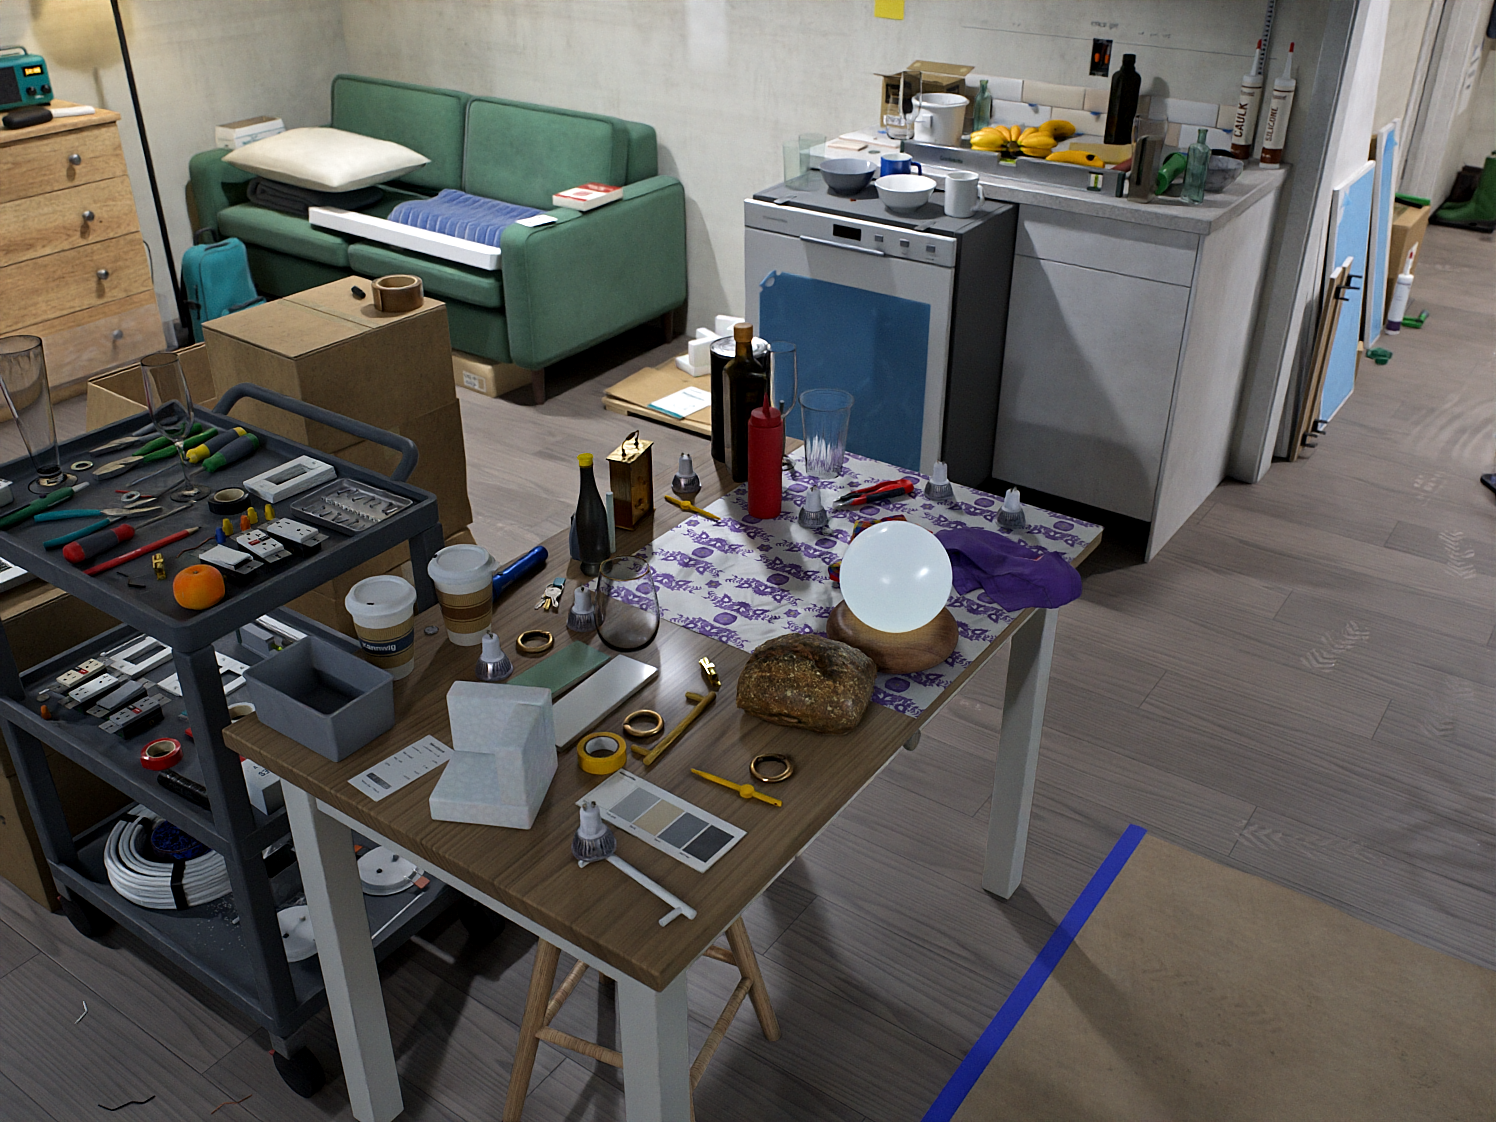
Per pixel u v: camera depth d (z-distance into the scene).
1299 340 3.936
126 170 4.374
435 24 5.085
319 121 5.413
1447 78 5.898
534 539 3.656
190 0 4.823
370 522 1.949
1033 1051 2.187
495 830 1.532
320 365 2.596
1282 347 3.747
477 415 4.366
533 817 1.537
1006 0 3.799
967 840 2.623
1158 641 3.230
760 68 4.350
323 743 1.626
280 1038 2.049
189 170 4.912
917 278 3.227
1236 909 2.463
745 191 4.581
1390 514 3.792
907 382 3.369
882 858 2.579
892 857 2.582
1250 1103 2.103
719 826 1.536
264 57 5.129
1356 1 3.303
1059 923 2.434
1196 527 3.723
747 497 2.241
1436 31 5.840
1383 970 2.338
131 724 2.079
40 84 4.318
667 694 1.760
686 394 4.391
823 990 2.298
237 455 2.117
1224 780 2.782
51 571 1.817
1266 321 3.735
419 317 2.756
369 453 2.755
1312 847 2.608
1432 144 6.036
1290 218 3.587
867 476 2.310
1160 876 2.537
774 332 3.545
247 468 2.107
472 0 4.931
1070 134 3.778
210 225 4.978
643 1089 1.536
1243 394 3.872
